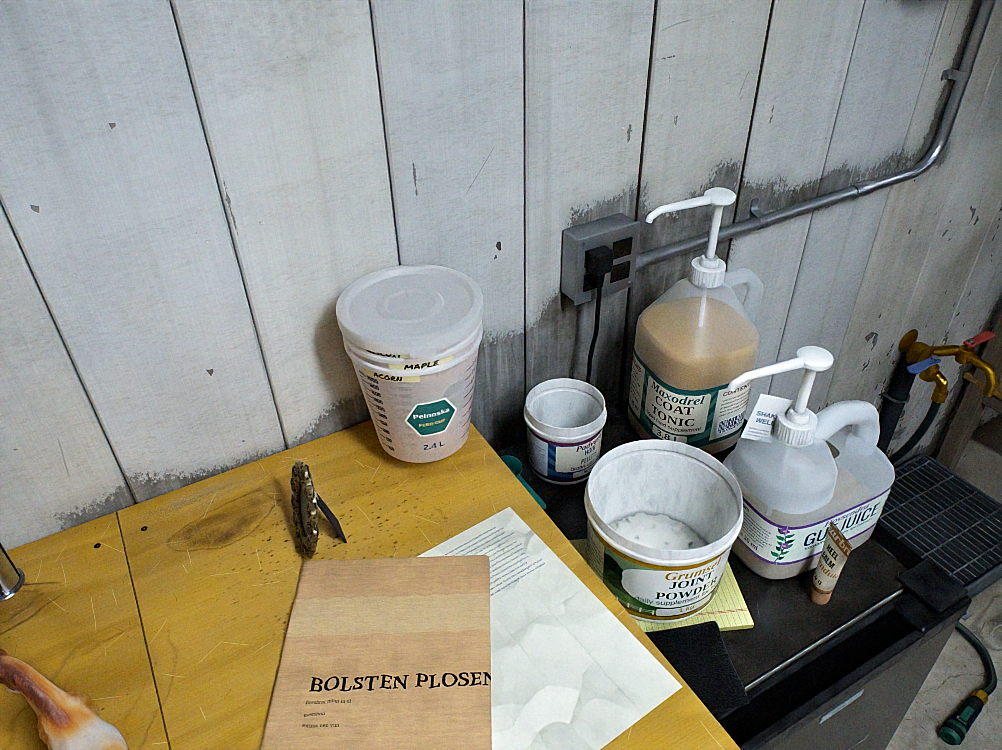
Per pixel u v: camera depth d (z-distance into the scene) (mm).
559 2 907
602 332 1254
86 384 863
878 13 1184
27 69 683
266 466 1024
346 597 849
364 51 823
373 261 966
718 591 949
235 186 831
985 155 1553
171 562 900
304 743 721
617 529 1013
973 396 2062
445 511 955
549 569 880
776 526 909
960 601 943
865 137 1329
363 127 867
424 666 780
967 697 1681
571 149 1028
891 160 1402
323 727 732
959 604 940
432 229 985
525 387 1237
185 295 866
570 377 1273
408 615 829
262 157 829
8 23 659
